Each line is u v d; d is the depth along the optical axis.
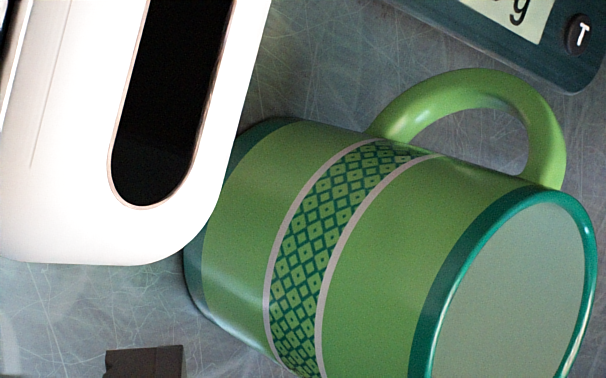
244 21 0.396
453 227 0.438
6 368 0.461
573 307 0.494
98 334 0.487
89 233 0.380
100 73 0.365
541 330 0.501
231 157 0.498
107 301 0.485
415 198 0.452
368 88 0.552
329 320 0.454
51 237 0.372
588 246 0.481
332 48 0.530
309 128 0.502
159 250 0.403
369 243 0.449
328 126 0.506
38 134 0.363
